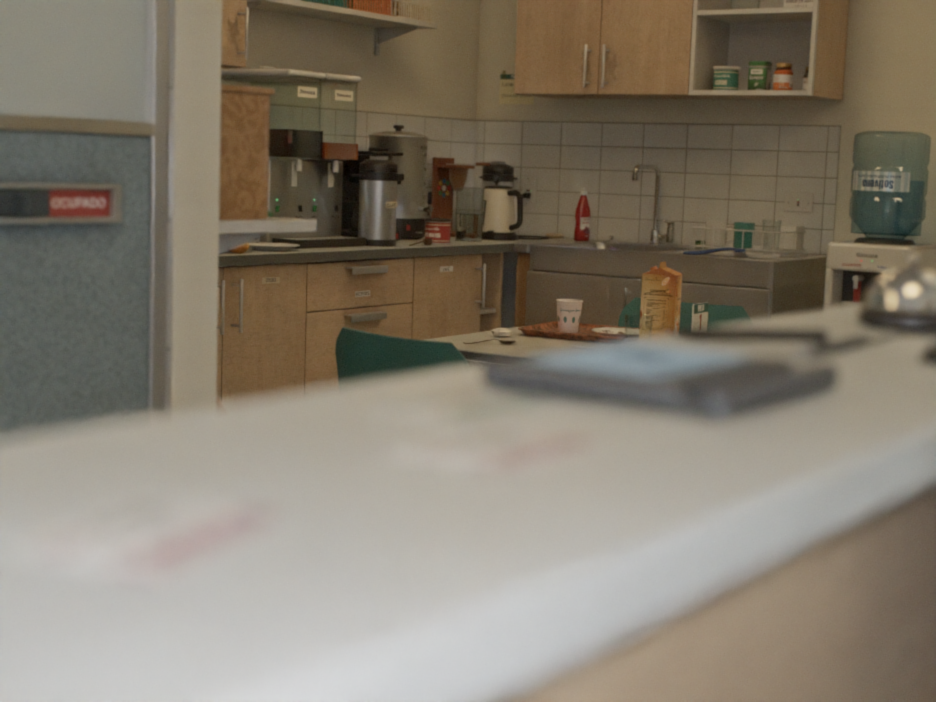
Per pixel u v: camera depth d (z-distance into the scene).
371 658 0.386
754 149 6.015
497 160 6.706
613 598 0.492
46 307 2.131
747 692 0.861
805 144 5.893
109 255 2.218
